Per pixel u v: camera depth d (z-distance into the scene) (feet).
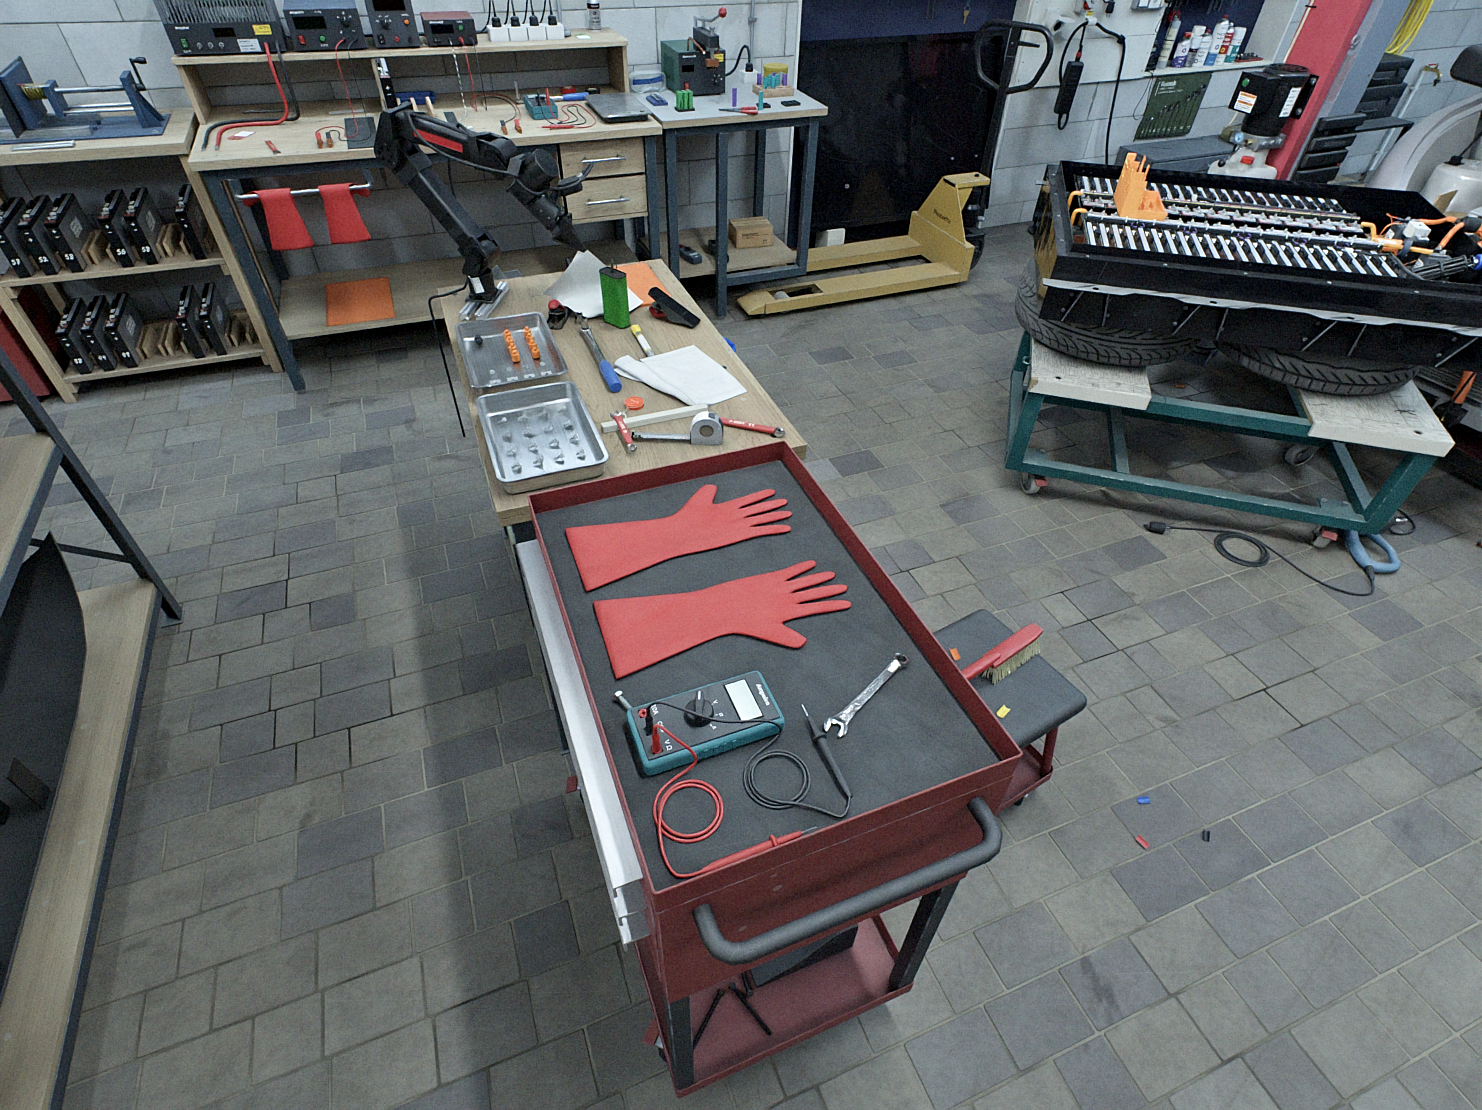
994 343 11.620
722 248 11.202
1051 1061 4.825
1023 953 5.276
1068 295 7.247
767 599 3.689
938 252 13.219
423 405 10.006
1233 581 7.989
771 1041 4.472
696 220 12.804
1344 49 10.002
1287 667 7.169
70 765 5.589
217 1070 4.686
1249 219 7.797
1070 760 6.384
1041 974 5.188
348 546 8.040
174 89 9.403
